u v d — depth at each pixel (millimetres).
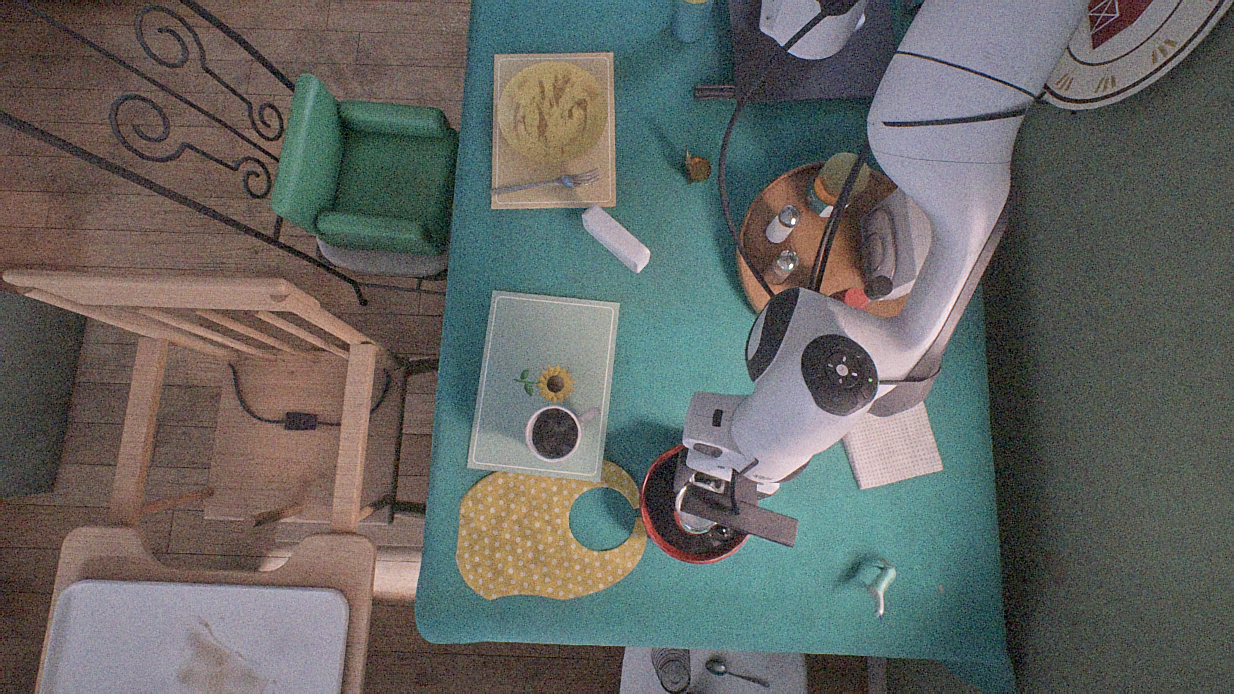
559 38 963
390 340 1639
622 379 868
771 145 930
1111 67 770
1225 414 641
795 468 525
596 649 1503
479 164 919
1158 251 728
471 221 902
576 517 835
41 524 1556
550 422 845
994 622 798
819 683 1488
